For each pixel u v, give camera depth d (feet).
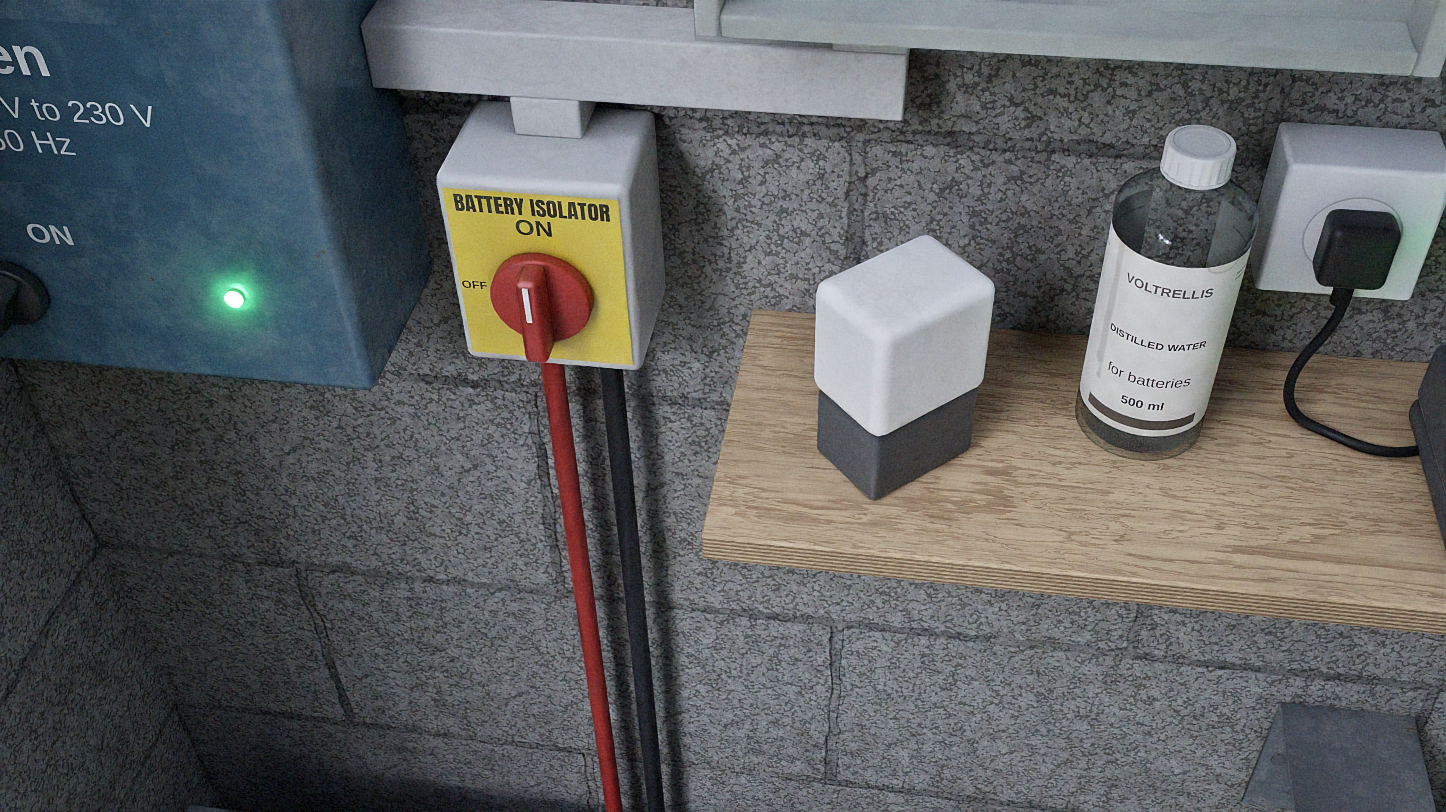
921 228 2.875
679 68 2.561
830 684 3.932
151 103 2.440
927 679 3.851
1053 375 2.895
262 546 3.906
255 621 4.150
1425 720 3.651
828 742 4.118
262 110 2.418
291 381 2.853
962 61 2.615
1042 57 2.586
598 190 2.589
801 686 3.958
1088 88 2.613
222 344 2.810
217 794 4.852
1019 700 3.852
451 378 3.363
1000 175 2.764
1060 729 3.910
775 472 2.713
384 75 2.666
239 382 3.483
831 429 2.657
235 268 2.669
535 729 4.305
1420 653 3.487
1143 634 3.596
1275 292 2.848
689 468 3.444
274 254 2.631
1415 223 2.525
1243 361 2.913
